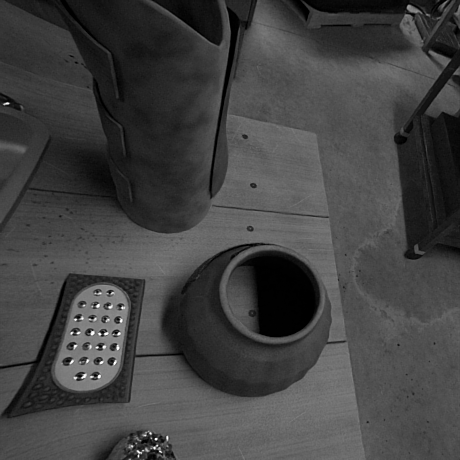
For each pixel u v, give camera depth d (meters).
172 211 0.304
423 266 1.550
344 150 1.677
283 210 0.398
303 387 0.318
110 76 0.188
